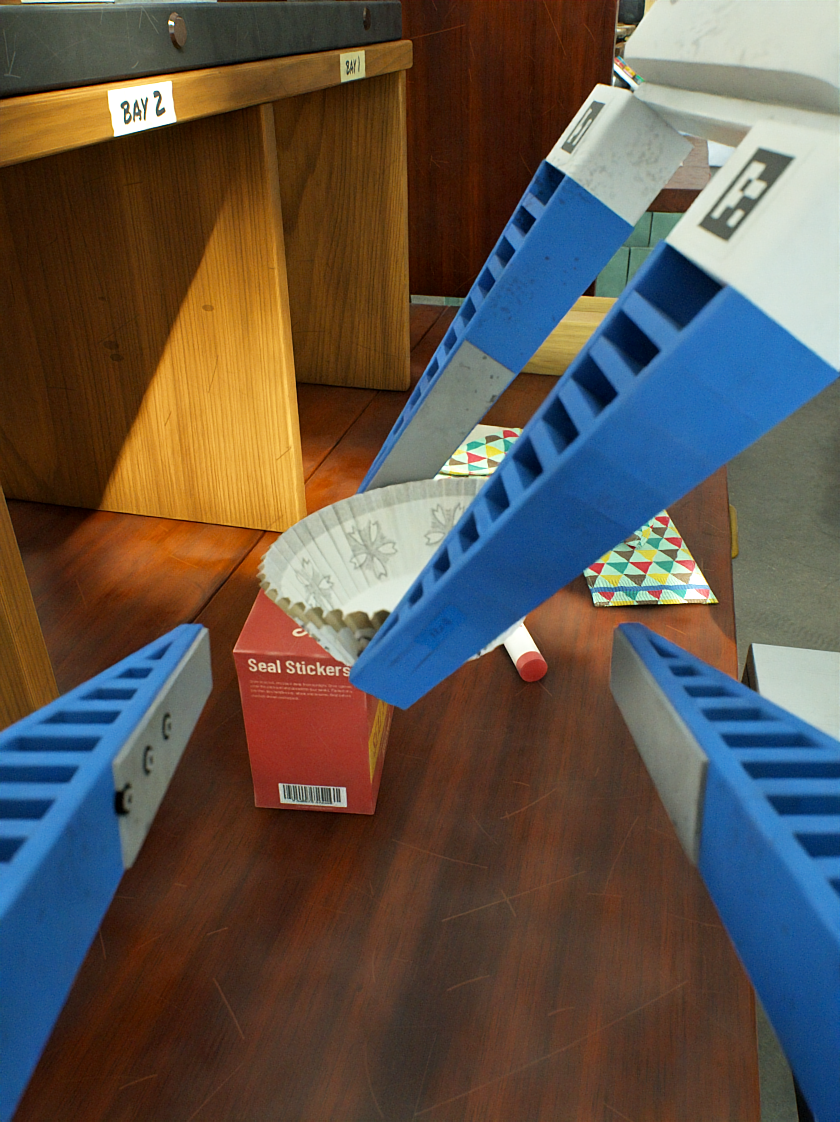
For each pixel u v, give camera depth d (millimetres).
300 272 927
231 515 716
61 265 641
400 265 898
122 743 126
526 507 151
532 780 487
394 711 535
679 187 2000
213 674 566
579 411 148
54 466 735
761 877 104
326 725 437
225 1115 341
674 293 152
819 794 112
